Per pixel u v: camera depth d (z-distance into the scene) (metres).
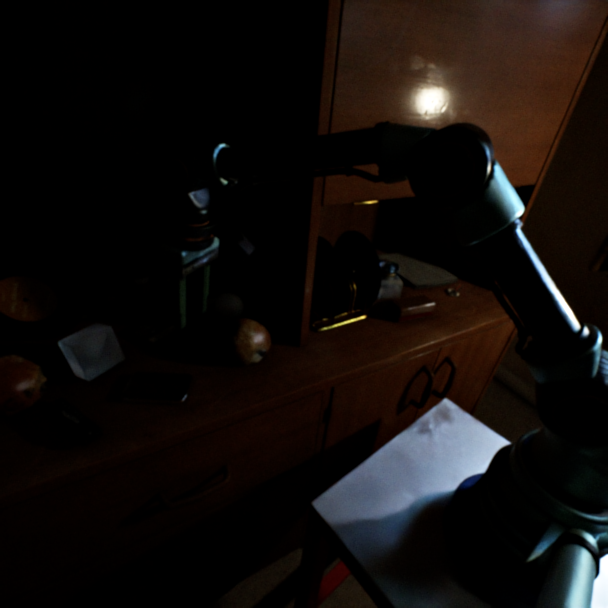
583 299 1.363
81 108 0.612
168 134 0.695
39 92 0.576
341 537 0.504
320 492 0.860
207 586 0.830
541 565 0.336
